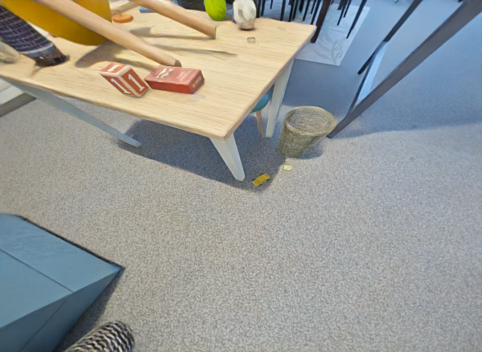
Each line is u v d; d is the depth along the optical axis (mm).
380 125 849
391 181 685
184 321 468
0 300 308
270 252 555
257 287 506
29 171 733
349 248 558
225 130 186
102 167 739
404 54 1214
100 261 515
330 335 449
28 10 199
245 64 257
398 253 549
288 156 748
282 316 471
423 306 478
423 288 500
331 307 480
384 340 443
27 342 333
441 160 735
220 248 563
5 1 182
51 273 407
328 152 765
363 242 567
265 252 555
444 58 1178
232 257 549
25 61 270
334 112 904
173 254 556
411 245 561
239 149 781
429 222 599
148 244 573
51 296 349
